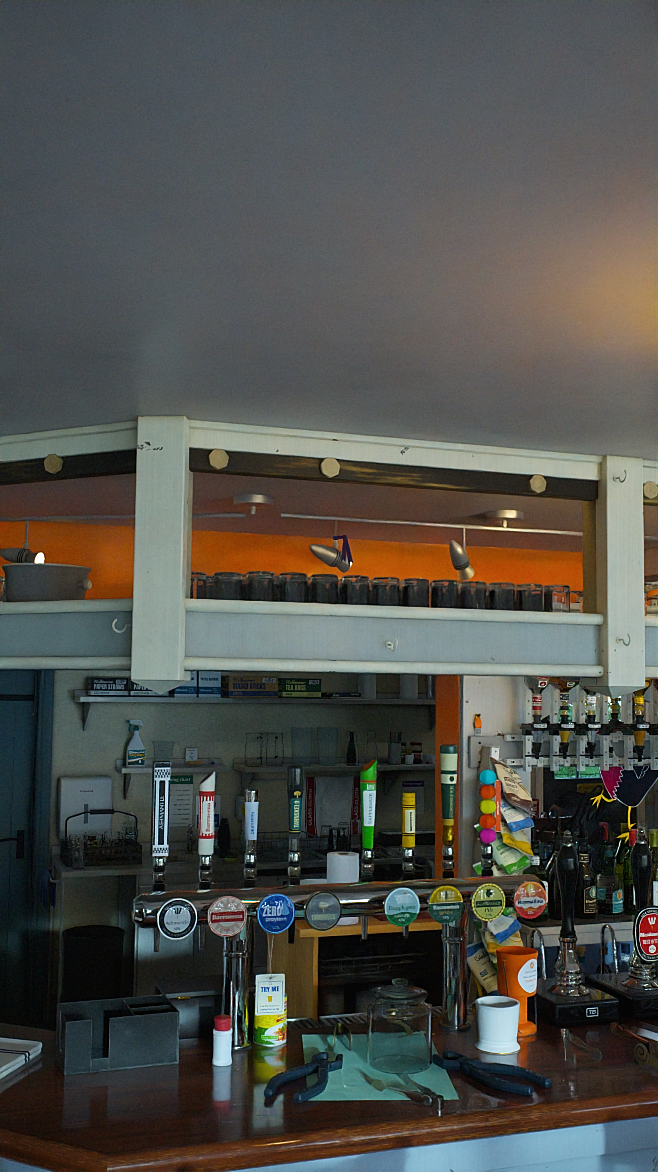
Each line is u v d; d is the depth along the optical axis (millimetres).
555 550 4174
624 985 2880
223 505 3234
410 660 2329
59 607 2260
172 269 1408
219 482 2871
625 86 970
